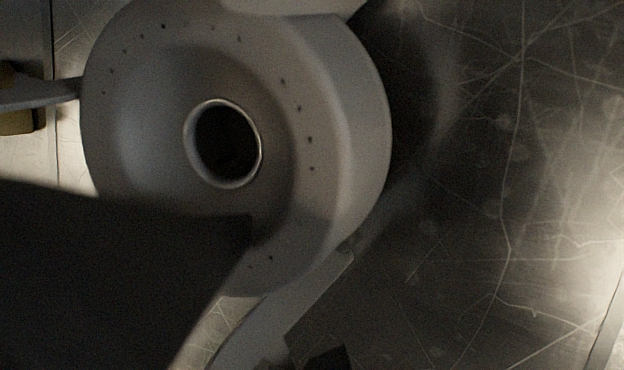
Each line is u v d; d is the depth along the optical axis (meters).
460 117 0.135
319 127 0.101
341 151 0.101
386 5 0.134
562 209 0.132
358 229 0.156
